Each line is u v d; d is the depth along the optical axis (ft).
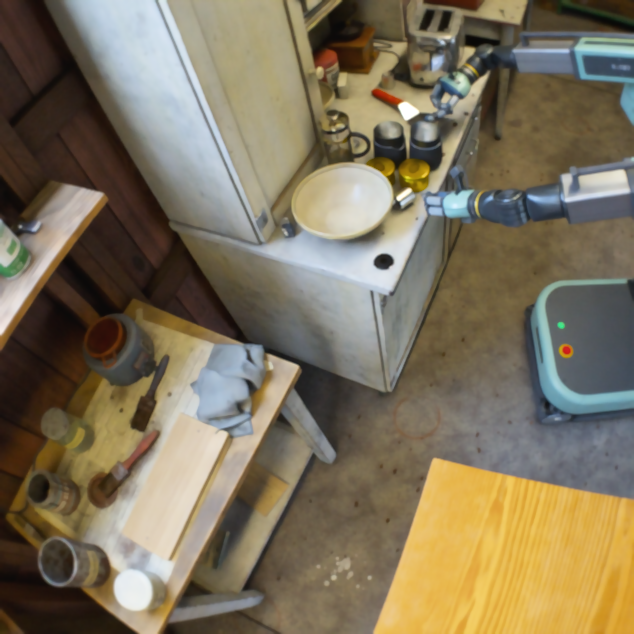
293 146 3.642
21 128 2.595
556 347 4.887
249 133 3.066
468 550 2.016
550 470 4.999
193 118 2.710
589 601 1.746
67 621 3.396
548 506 2.046
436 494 2.188
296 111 3.501
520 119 8.069
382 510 5.128
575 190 2.473
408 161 3.768
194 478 2.957
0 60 2.341
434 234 5.016
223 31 2.453
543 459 5.084
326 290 3.920
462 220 3.212
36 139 2.741
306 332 4.947
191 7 2.127
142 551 2.788
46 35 2.576
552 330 4.997
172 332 3.653
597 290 5.140
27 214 2.642
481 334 6.050
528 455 5.146
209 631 4.603
